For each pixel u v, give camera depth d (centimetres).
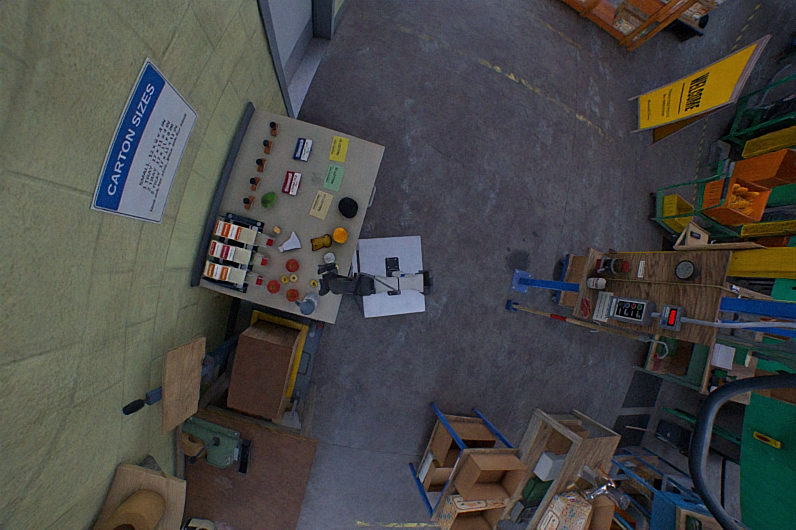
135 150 60.5
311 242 134.7
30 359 44.1
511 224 253.5
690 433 296.7
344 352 229.0
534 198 257.8
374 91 229.0
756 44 204.4
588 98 273.1
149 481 74.7
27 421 47.3
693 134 319.0
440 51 239.0
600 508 190.1
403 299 150.2
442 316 243.1
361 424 232.6
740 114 320.2
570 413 274.8
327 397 227.1
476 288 248.2
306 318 177.6
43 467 53.2
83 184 46.3
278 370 128.9
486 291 250.1
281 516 137.5
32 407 47.1
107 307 63.2
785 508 238.9
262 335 135.3
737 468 350.1
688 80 229.1
